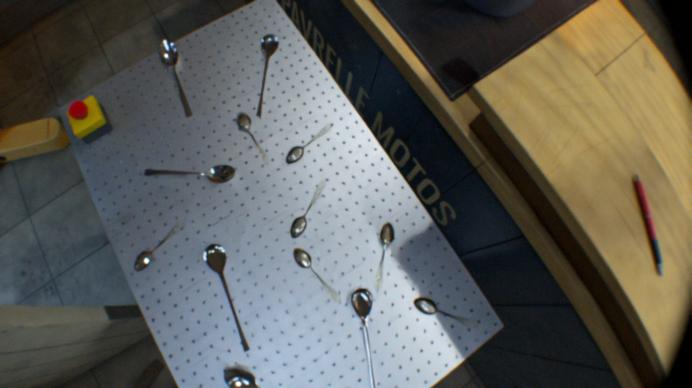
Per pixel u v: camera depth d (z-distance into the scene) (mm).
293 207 719
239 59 811
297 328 656
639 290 395
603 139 451
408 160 904
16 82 1662
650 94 662
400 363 643
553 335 709
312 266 687
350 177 739
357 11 705
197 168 736
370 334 656
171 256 685
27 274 1405
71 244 1448
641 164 443
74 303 1382
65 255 1434
